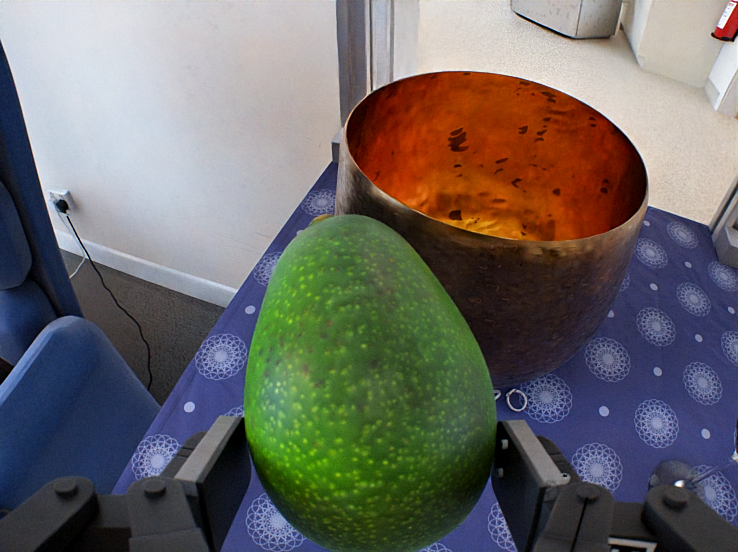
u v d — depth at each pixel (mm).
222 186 1026
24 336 578
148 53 809
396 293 109
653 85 2647
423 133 441
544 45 2979
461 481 98
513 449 105
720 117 2406
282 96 797
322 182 607
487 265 250
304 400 96
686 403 374
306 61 729
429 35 2999
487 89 403
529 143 434
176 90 861
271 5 667
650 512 70
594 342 431
